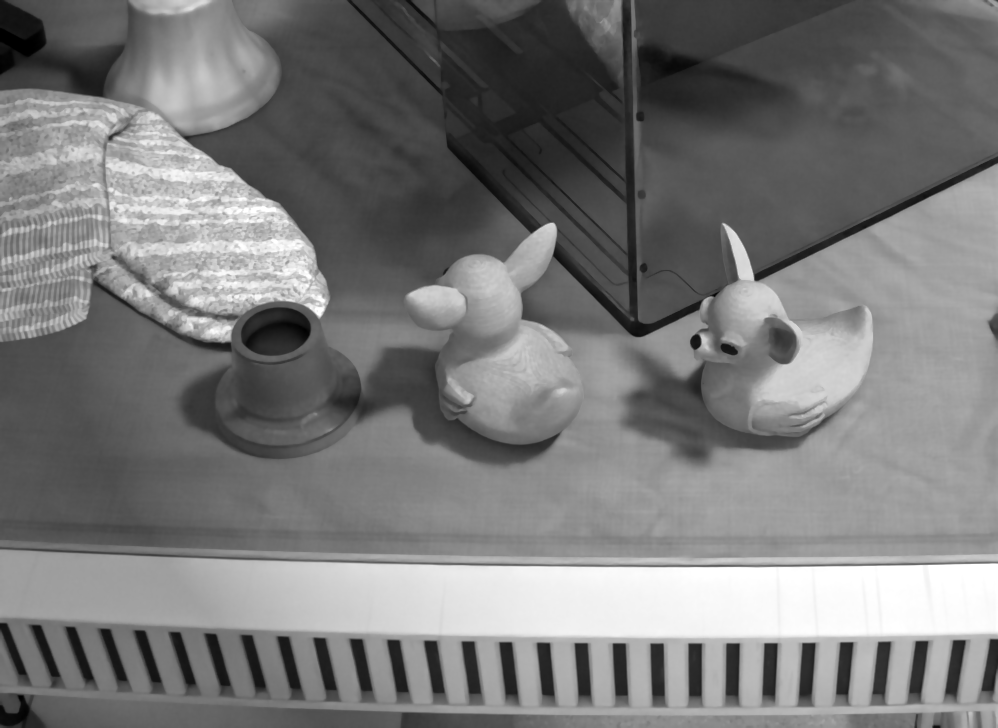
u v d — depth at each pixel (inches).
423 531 24.51
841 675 24.25
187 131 31.17
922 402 26.74
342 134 31.43
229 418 25.63
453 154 31.07
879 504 25.16
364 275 28.59
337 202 29.98
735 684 24.30
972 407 26.68
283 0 34.70
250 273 27.61
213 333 27.04
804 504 25.13
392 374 26.88
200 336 27.06
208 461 25.34
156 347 27.12
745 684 24.11
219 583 23.76
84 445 25.45
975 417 26.52
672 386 26.88
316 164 30.76
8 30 33.00
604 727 64.03
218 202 28.93
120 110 29.68
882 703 24.51
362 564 24.16
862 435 26.19
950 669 24.25
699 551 24.41
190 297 27.20
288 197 30.04
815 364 25.95
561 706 24.32
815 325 26.61
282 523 24.51
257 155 30.90
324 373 25.64
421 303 24.64
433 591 23.85
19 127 28.78
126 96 31.42
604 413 26.40
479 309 25.26
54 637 23.38
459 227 29.58
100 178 28.46
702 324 27.94
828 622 23.66
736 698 24.52
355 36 33.79
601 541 24.50
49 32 33.70
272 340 25.74
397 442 25.80
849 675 24.25
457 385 25.54
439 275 28.65
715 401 25.82
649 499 25.12
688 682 24.13
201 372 26.74
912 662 24.01
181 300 27.27
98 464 25.18
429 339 27.50
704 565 24.43
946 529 24.82
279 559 24.21
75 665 23.79
